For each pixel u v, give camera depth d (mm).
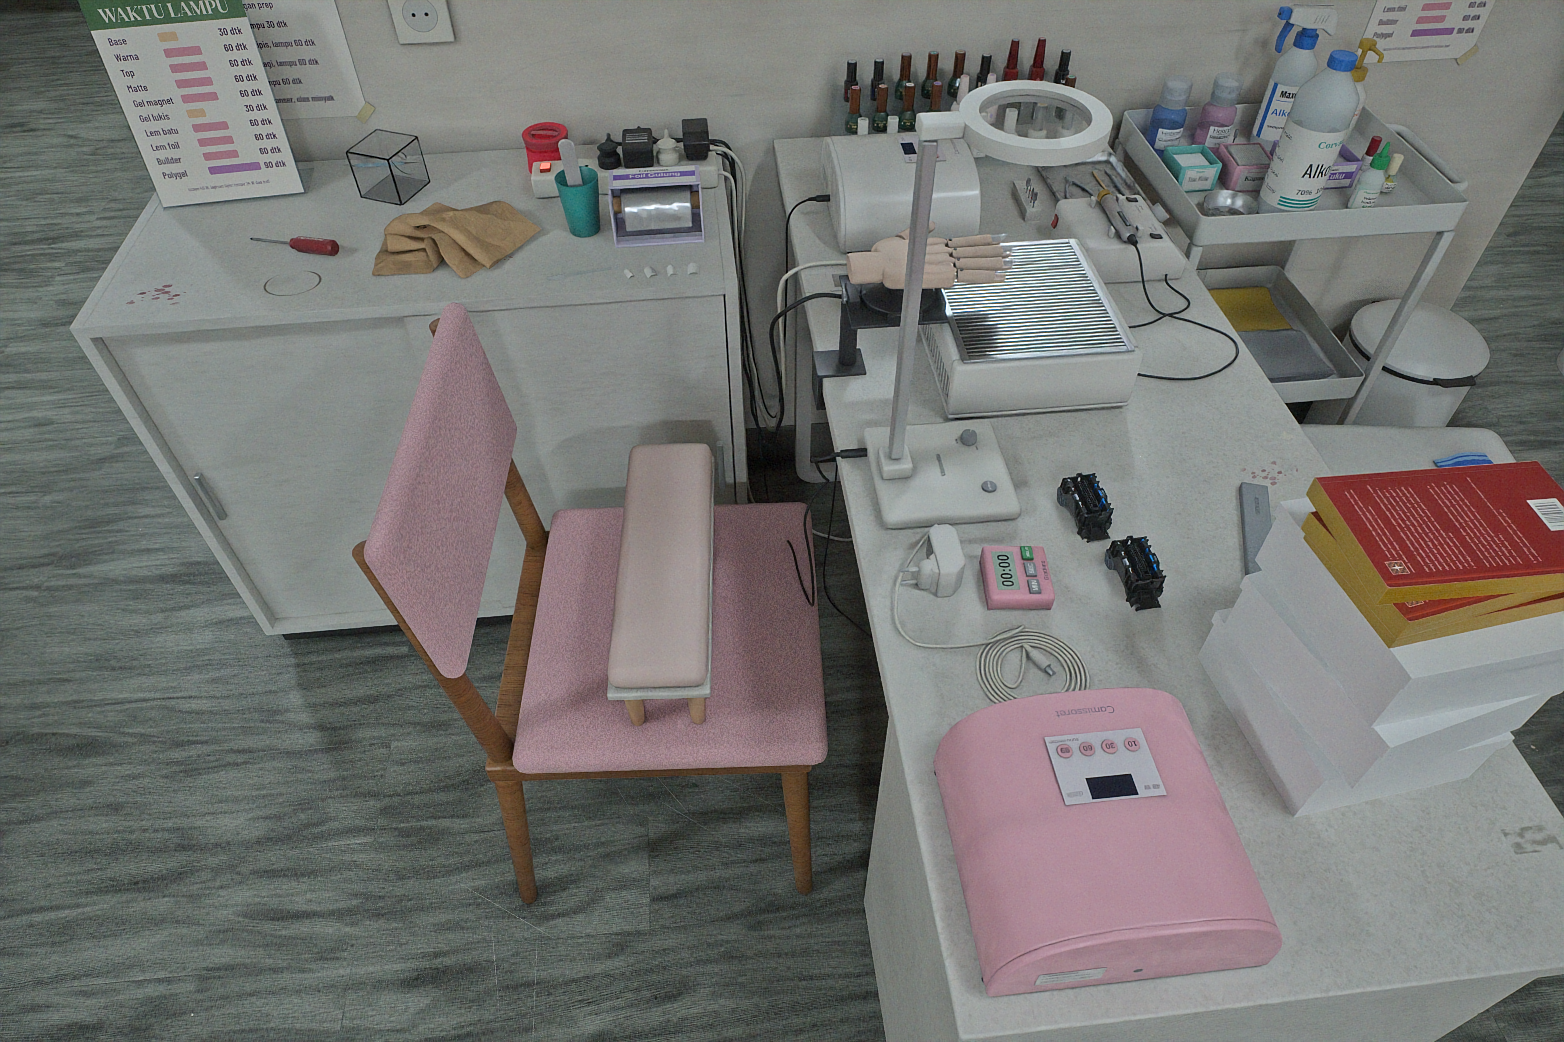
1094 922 689
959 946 774
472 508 1177
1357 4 1619
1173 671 944
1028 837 739
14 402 2406
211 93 1449
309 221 1506
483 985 1485
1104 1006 743
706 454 1380
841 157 1419
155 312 1352
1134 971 732
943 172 1401
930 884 808
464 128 1623
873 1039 1430
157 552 2073
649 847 1630
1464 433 1548
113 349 1386
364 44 1512
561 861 1615
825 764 1729
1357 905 792
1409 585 675
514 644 1391
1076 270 1247
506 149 1656
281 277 1405
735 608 1380
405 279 1399
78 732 1783
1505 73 1733
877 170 1400
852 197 1386
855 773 1717
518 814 1365
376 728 1785
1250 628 858
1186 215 1499
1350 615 743
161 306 1361
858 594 1982
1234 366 1252
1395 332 1652
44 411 2382
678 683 1143
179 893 1582
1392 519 717
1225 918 691
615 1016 1454
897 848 1144
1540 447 2252
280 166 1525
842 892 1576
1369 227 1494
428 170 1608
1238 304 1935
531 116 1620
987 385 1146
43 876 1602
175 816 1672
